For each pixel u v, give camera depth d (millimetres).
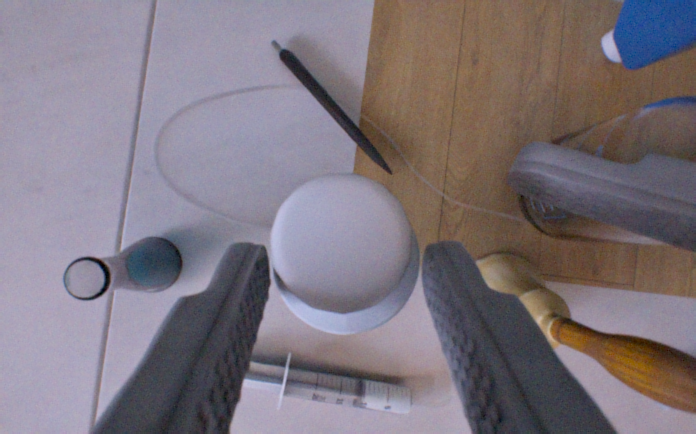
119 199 256
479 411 62
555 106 287
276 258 79
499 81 283
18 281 248
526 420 50
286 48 270
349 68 274
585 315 288
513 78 285
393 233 78
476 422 64
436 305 92
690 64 300
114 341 253
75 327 251
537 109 286
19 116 251
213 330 67
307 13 272
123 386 55
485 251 279
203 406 54
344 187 81
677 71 299
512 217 281
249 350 82
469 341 67
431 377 275
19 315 248
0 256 248
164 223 259
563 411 51
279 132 268
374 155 261
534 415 51
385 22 276
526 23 287
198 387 55
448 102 279
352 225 78
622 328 291
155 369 58
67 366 250
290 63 258
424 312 275
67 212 252
